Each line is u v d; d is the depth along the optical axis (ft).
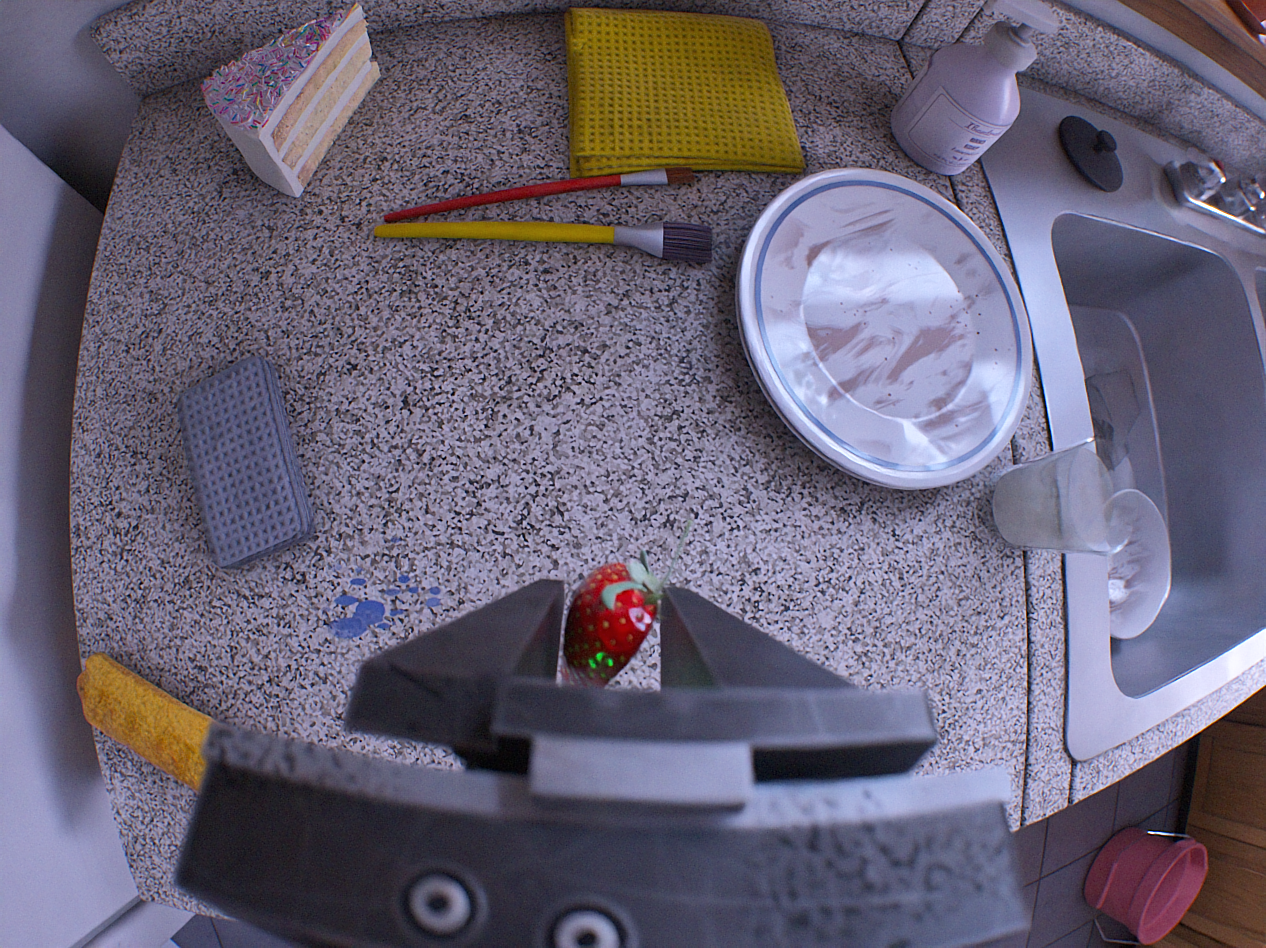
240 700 1.017
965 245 1.211
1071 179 1.365
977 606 1.190
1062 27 1.158
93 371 1.050
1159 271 1.669
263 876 0.166
